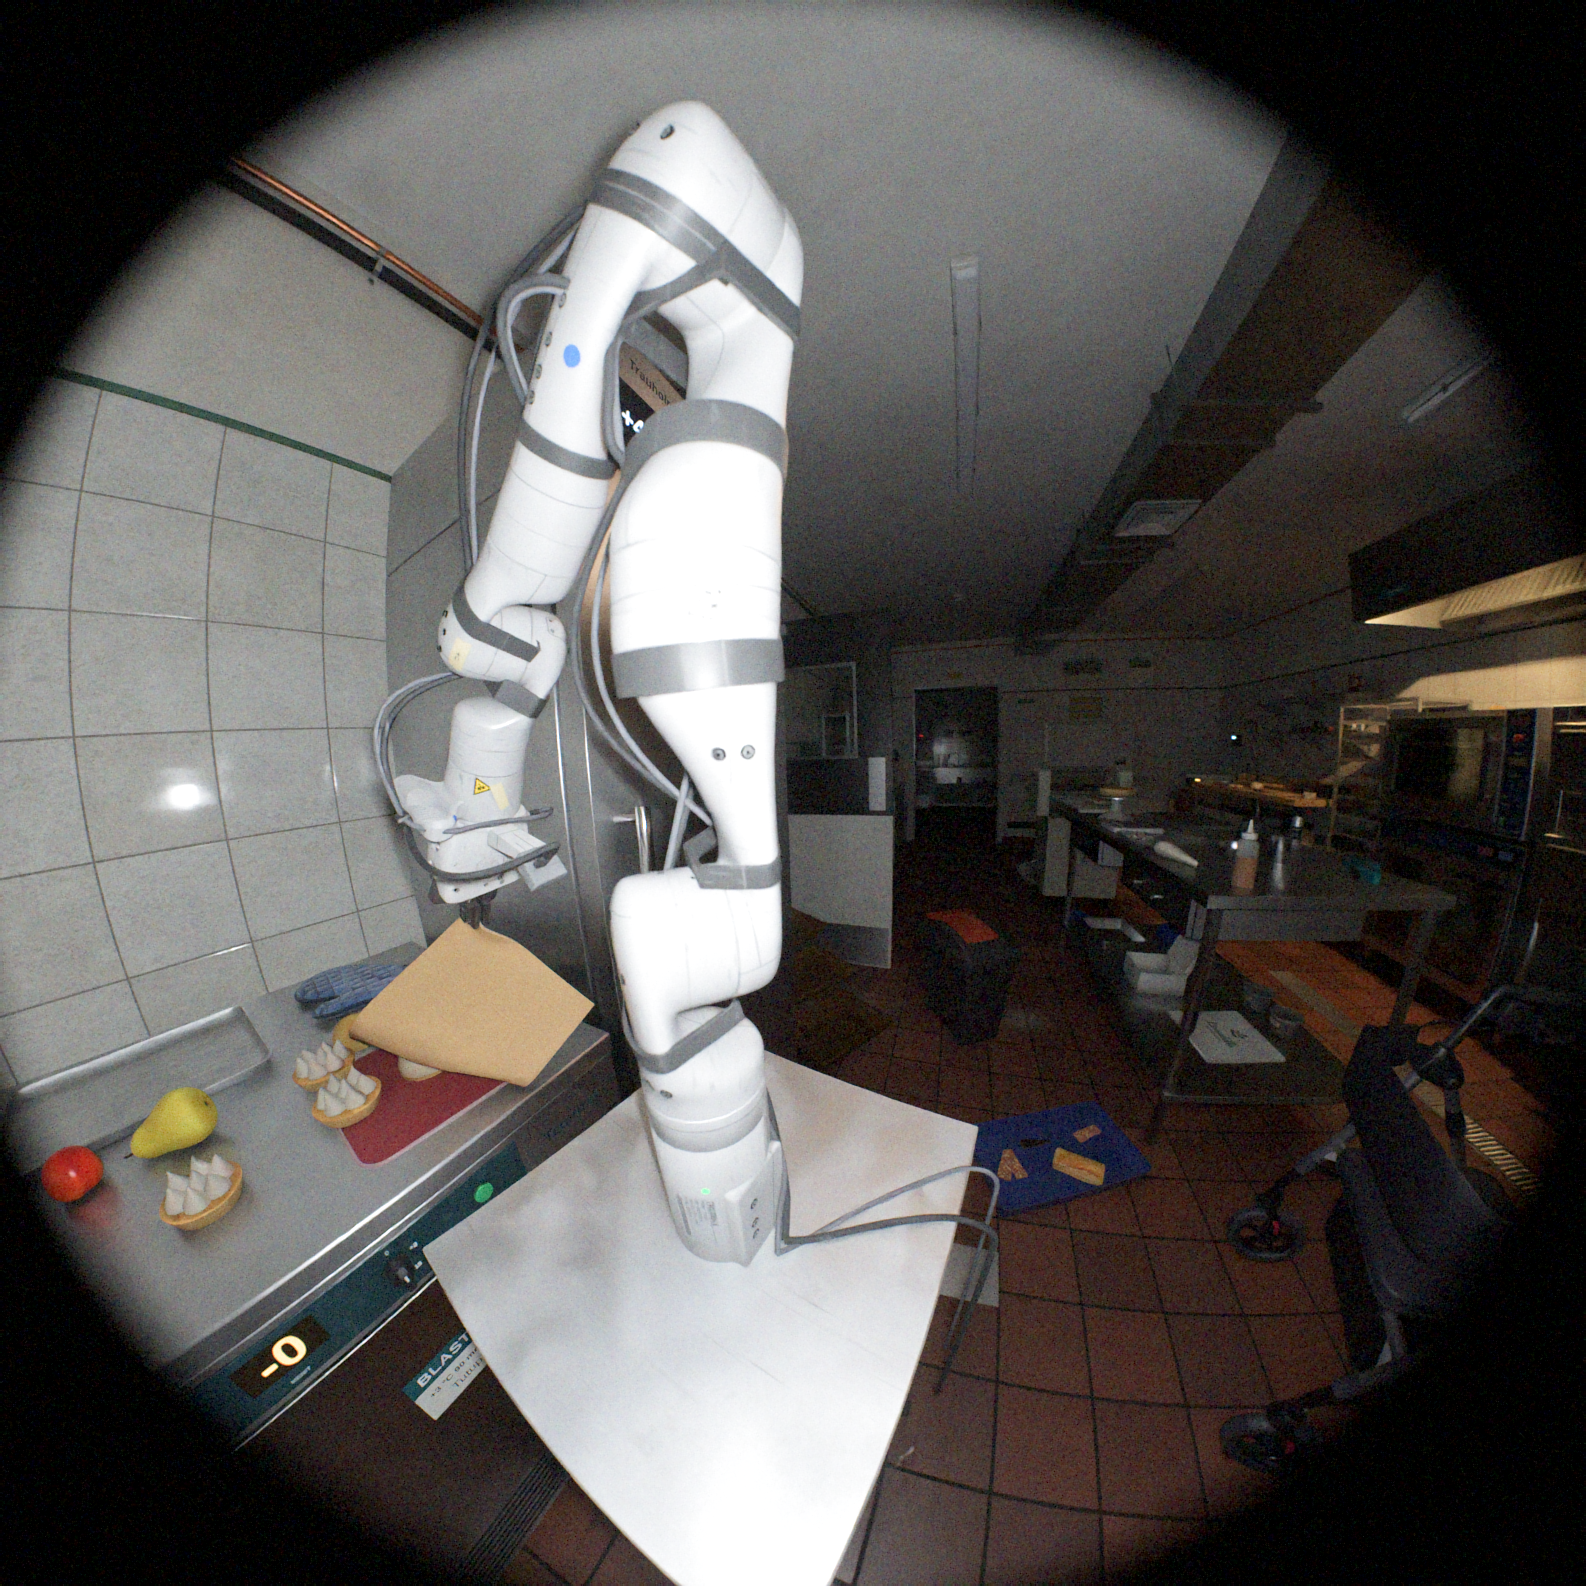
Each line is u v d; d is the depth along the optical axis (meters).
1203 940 0.879
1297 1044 0.947
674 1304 0.217
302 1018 0.470
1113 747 4.374
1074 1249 0.730
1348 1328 0.245
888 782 2.105
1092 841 1.765
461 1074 0.418
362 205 0.391
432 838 0.302
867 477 1.783
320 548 0.582
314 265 0.388
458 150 0.363
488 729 0.316
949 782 7.867
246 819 0.514
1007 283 0.771
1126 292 0.710
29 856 0.221
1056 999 1.809
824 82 0.344
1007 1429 0.405
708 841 0.288
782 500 1.977
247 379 0.380
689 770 0.223
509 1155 0.367
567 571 0.262
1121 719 4.299
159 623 0.366
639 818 0.526
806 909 2.382
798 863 2.358
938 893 3.423
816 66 0.315
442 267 0.607
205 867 0.452
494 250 0.608
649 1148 0.360
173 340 0.254
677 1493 0.106
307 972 0.595
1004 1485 0.316
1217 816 3.167
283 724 0.567
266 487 0.470
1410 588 1.029
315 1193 0.231
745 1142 0.245
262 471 0.456
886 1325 0.200
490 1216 0.267
